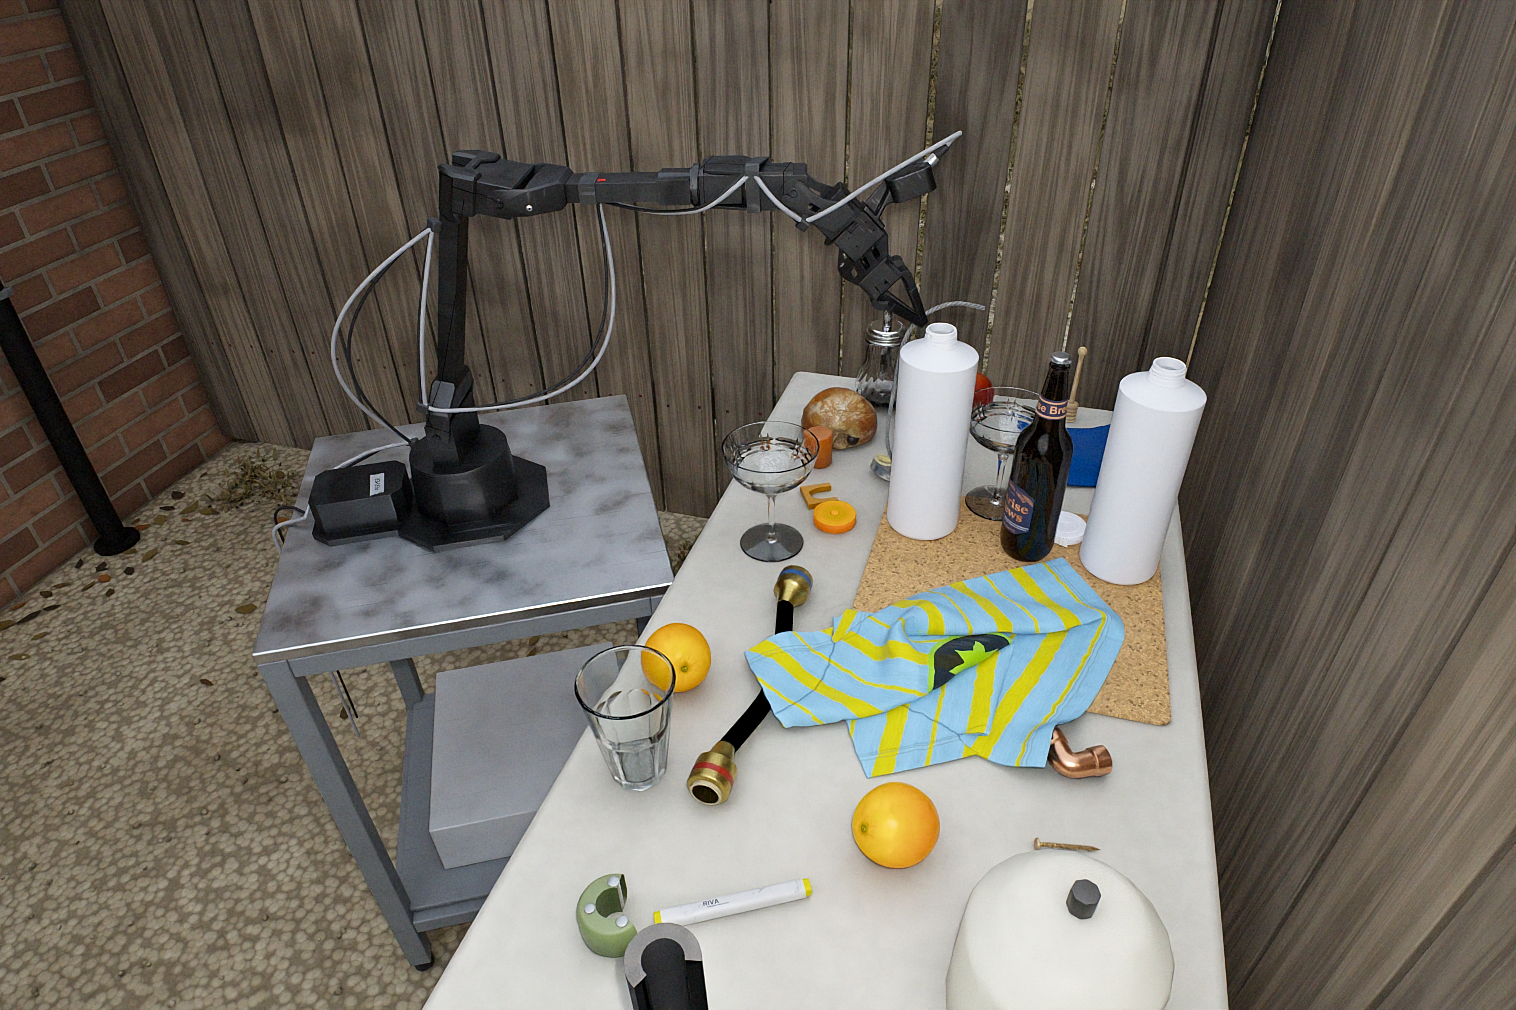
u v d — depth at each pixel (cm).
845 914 66.8
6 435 203.5
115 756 172.1
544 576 105.6
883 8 149.2
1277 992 76.1
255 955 139.1
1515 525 52.8
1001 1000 52.4
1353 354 85.2
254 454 264.1
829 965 63.6
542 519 114.9
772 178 90.6
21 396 205.5
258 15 183.9
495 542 111.2
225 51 190.9
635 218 185.5
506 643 196.9
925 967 63.3
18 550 210.4
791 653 86.9
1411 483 68.2
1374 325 80.9
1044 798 74.7
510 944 65.3
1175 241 155.9
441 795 134.3
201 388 255.8
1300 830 78.4
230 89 196.1
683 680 81.6
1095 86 146.1
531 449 128.7
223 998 133.3
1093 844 71.0
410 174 195.0
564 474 123.2
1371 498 75.5
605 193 92.3
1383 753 65.4
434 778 136.9
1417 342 70.7
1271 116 130.3
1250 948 85.0
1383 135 83.6
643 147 176.0
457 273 98.5
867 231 94.4
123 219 223.3
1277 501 103.1
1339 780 72.2
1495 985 46.3
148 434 241.2
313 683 187.9
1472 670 54.9
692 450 215.3
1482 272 61.3
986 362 300.7
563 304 202.7
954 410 92.6
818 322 186.0
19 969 136.2
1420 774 59.1
